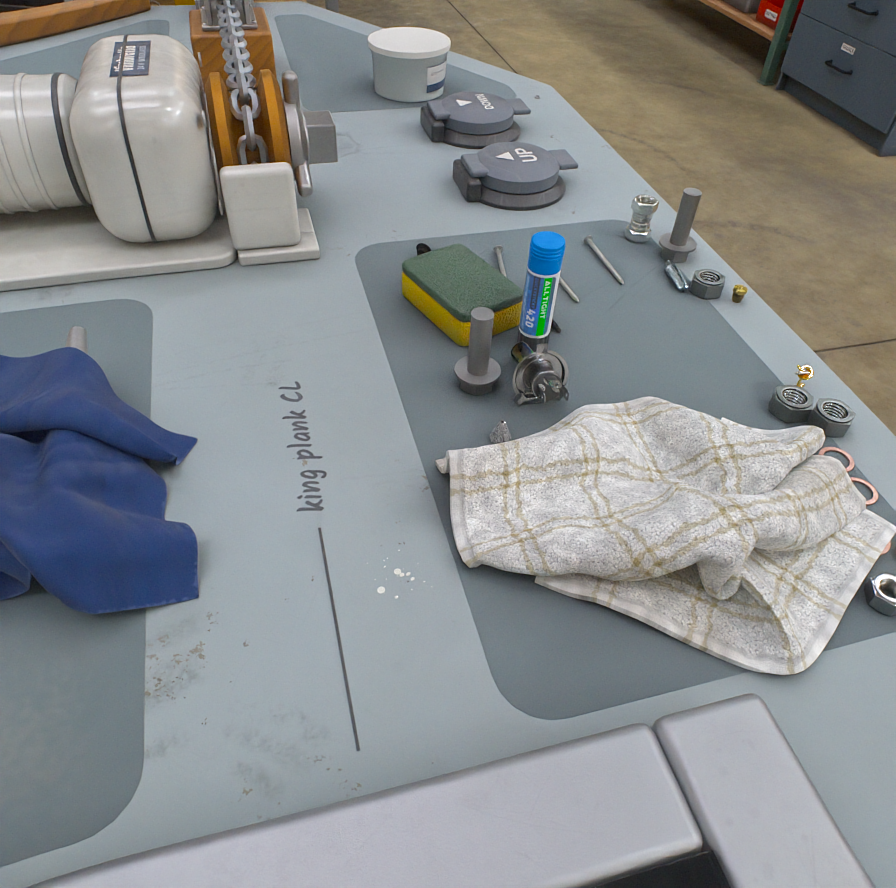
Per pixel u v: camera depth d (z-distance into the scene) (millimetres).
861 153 2911
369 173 799
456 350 584
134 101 564
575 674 389
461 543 439
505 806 297
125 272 629
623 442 489
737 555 386
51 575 369
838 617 415
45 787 336
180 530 418
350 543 443
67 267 621
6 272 612
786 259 2281
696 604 418
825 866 286
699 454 479
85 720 359
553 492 463
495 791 301
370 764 352
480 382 532
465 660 392
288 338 585
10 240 648
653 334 611
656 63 3568
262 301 619
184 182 606
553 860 284
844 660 403
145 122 567
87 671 378
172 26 1136
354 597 416
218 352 568
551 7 4196
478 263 618
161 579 406
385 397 540
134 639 392
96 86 568
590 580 424
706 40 3891
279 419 518
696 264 694
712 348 600
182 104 579
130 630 396
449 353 580
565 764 310
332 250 683
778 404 537
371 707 371
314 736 360
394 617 408
